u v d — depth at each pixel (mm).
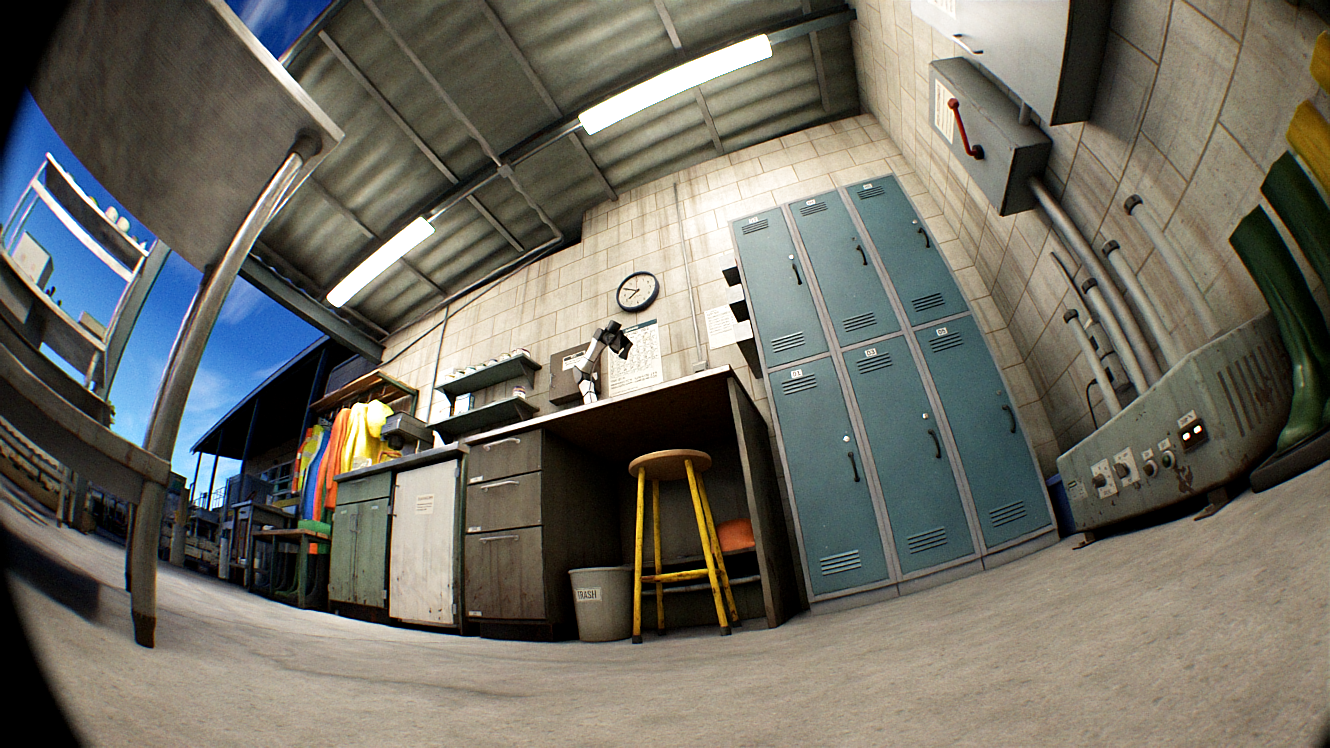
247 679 223
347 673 421
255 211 427
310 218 2500
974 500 1268
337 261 2920
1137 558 381
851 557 1332
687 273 2673
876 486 1410
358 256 2967
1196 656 98
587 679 606
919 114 2073
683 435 2015
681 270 2742
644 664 754
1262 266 285
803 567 1371
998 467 1282
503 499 1647
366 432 2639
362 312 3459
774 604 1210
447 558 1655
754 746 252
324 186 2358
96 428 146
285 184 486
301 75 1645
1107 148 818
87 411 172
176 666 140
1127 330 895
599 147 2942
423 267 3313
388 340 3704
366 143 2268
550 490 1664
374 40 1725
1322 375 171
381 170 2461
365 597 1703
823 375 1654
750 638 1002
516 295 3211
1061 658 221
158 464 232
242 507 2758
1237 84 281
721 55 2291
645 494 2141
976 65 1310
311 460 2724
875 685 348
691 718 350
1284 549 97
